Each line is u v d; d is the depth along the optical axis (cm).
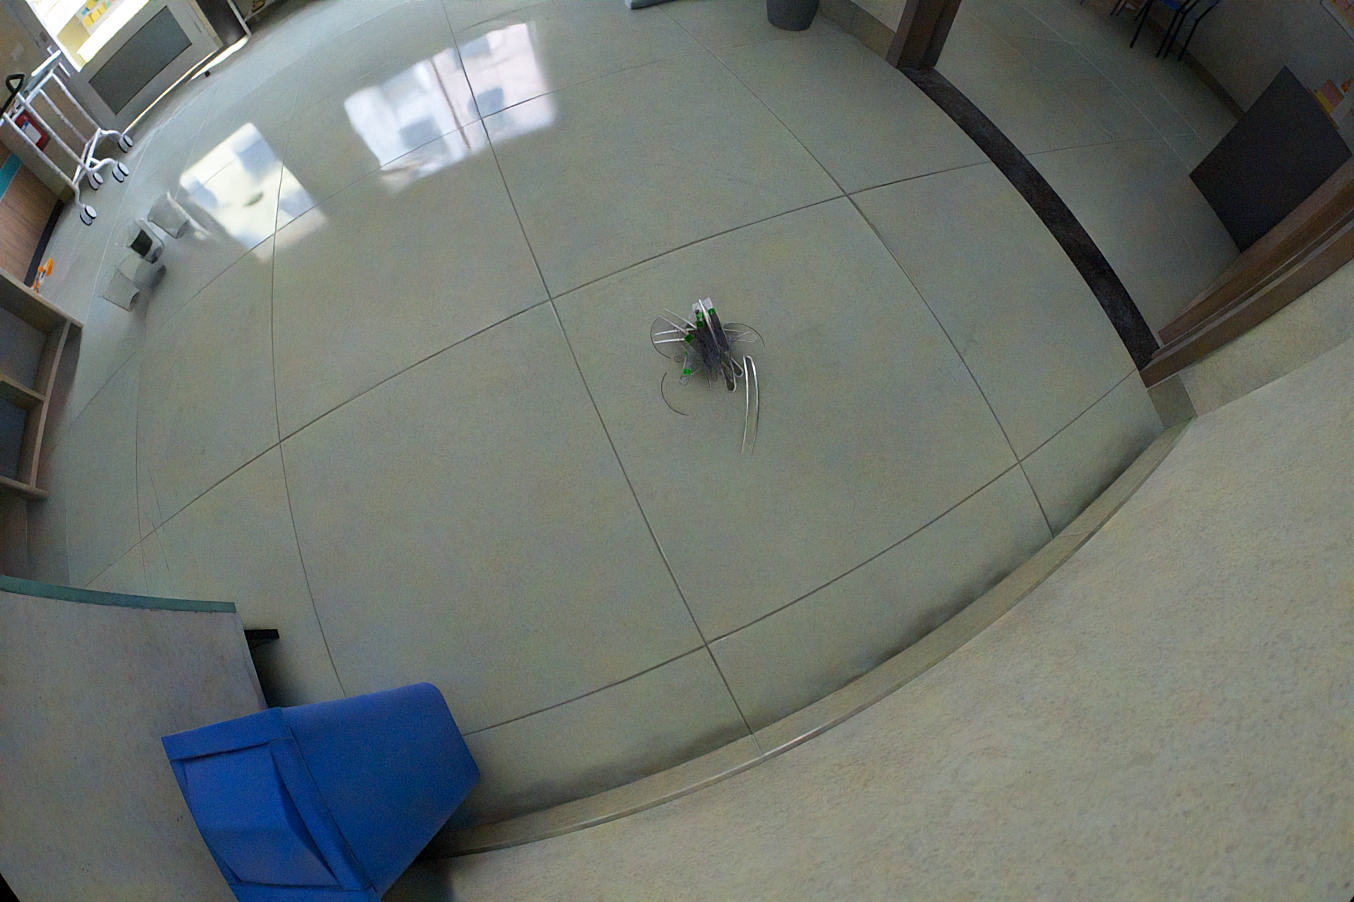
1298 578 15.7
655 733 62.4
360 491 72.1
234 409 76.4
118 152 126.9
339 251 86.7
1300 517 19.8
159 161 111.5
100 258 96.9
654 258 84.3
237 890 20.9
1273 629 15.2
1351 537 11.7
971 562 69.1
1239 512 30.4
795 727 57.4
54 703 14.6
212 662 45.4
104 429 75.1
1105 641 33.5
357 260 85.7
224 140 107.3
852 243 85.6
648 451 74.3
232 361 79.7
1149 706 21.1
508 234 86.2
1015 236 88.0
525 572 69.1
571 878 36.7
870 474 73.3
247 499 71.1
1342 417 20.2
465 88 101.9
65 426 75.3
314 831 25.6
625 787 58.6
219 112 115.6
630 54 104.1
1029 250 87.0
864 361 78.7
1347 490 14.6
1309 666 9.7
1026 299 83.2
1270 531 23.1
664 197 88.3
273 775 26.7
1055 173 95.7
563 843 46.3
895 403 76.6
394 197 90.6
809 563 69.6
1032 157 96.9
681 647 66.2
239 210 93.9
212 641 47.5
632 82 100.0
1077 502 71.4
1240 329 49.3
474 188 90.2
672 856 36.8
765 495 72.5
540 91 99.7
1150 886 8.4
